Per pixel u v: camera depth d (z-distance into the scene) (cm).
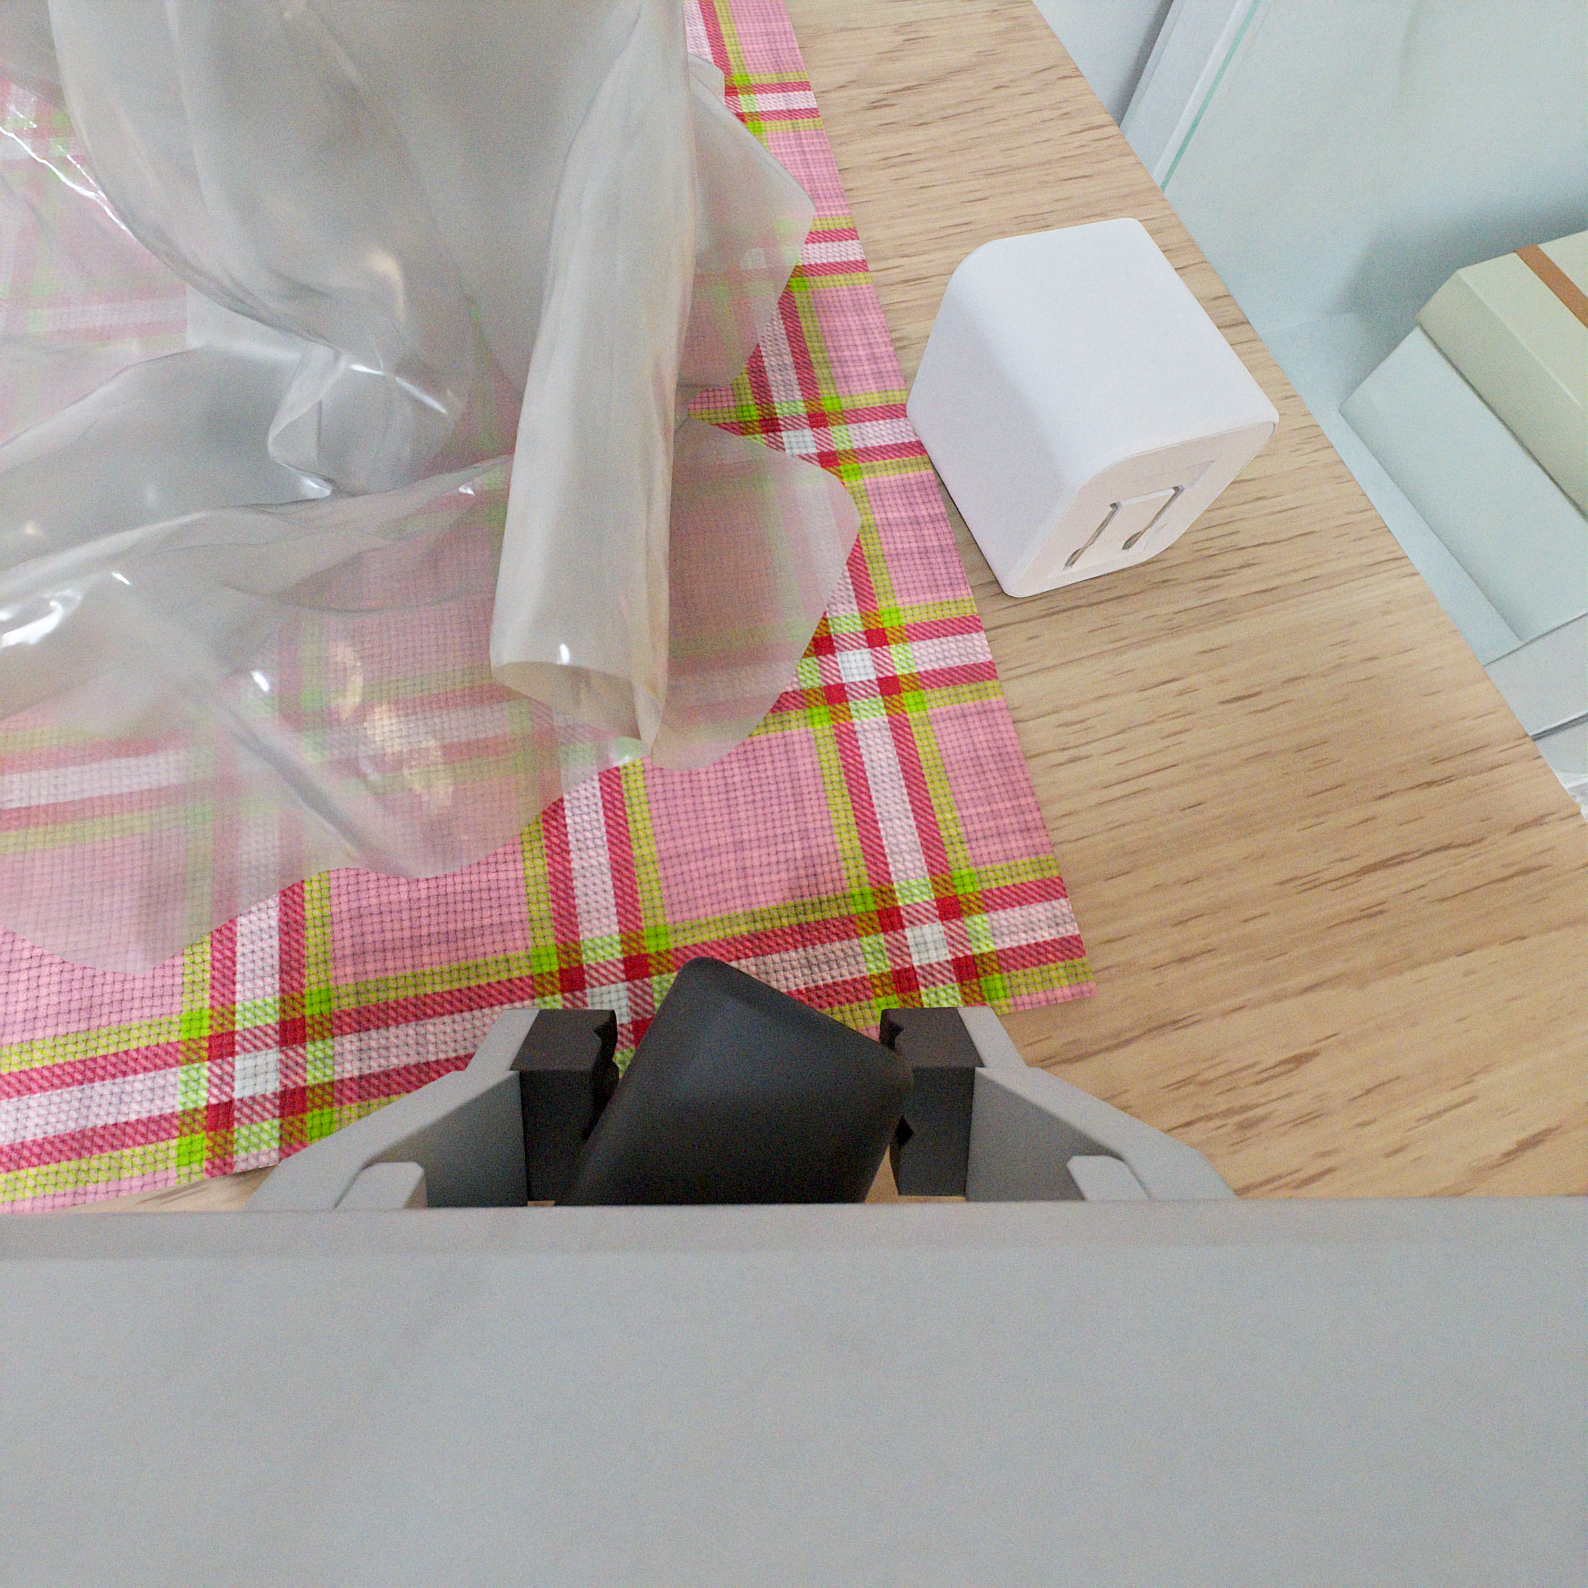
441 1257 5.4
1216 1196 7.1
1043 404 13.4
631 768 14.9
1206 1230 5.7
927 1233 5.7
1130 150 21.9
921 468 17.6
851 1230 5.7
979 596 16.9
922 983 13.9
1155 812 15.5
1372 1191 13.5
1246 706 16.4
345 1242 5.5
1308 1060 14.1
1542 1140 13.9
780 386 18.1
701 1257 5.4
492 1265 5.3
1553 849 15.7
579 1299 5.1
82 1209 12.3
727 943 14.0
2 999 13.0
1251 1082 13.9
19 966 13.2
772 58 21.9
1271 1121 13.7
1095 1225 5.8
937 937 14.2
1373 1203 6.1
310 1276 5.2
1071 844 15.2
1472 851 15.6
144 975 13.2
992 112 22.0
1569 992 14.8
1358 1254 5.5
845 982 13.9
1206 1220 5.9
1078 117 22.2
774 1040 8.1
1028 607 16.9
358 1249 5.5
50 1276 5.2
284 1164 7.4
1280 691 16.5
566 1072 9.2
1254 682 16.6
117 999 13.1
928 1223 5.8
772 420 17.8
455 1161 8.4
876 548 16.8
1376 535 18.0
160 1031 13.0
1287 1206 6.0
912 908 14.3
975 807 15.1
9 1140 12.3
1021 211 20.8
